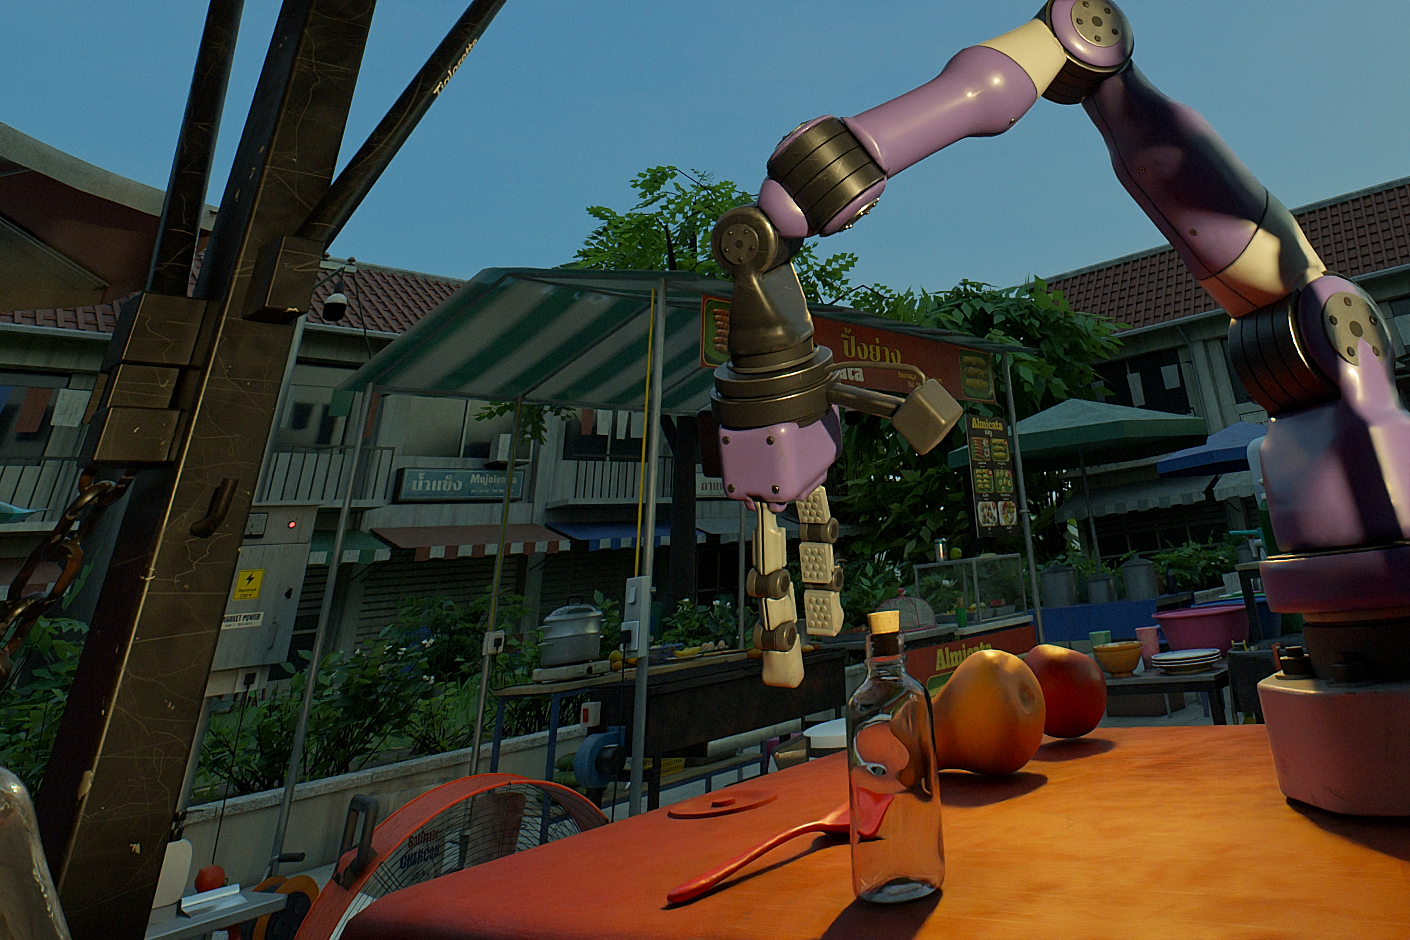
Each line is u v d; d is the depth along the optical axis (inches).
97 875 17.58
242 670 152.78
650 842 20.83
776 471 18.39
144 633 19.30
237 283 22.91
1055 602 292.62
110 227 125.81
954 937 13.33
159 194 112.46
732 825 21.52
